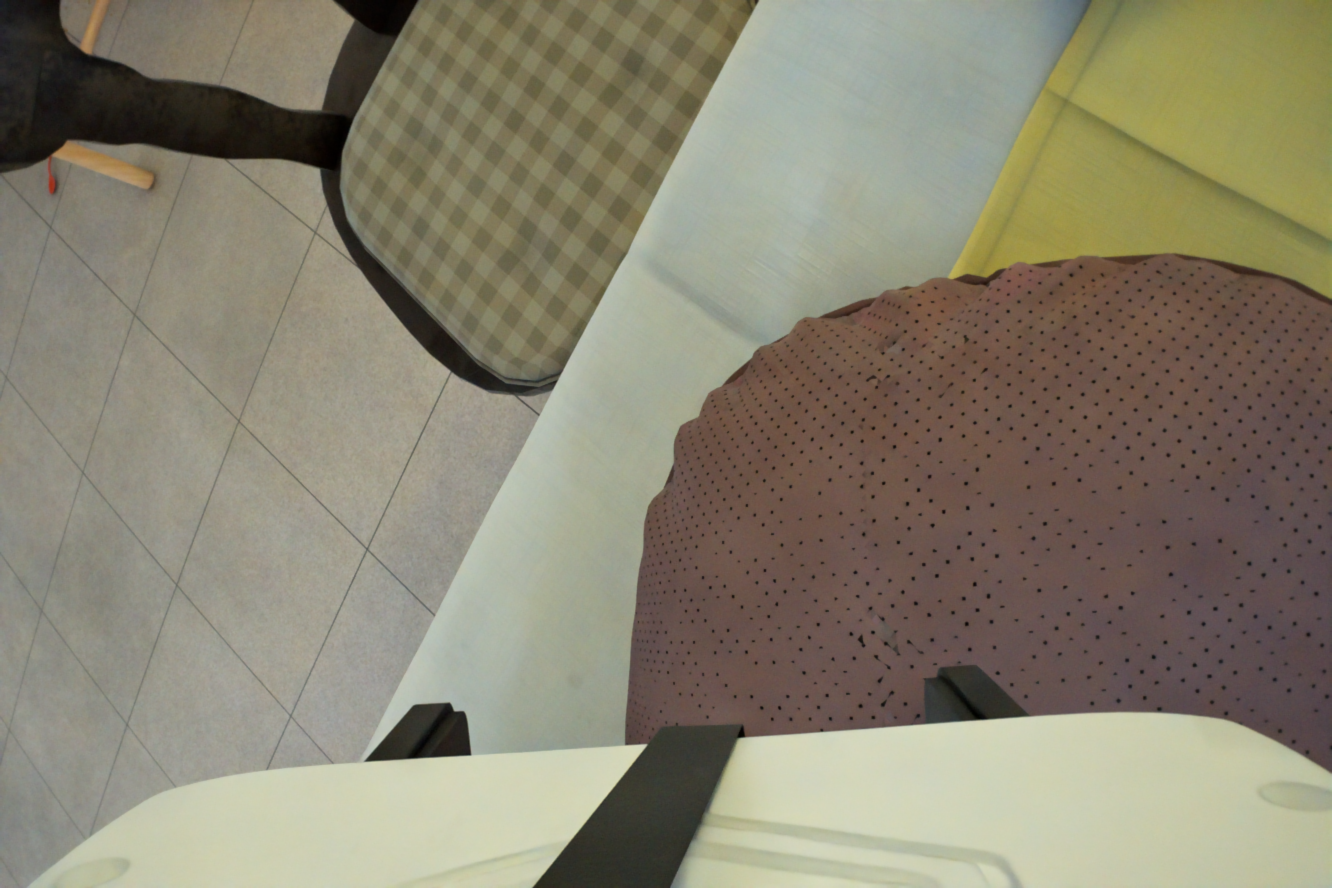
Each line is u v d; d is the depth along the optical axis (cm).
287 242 171.5
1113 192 41.2
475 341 93.1
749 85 48.9
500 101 88.8
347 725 174.3
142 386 194.5
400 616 165.9
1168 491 29.9
